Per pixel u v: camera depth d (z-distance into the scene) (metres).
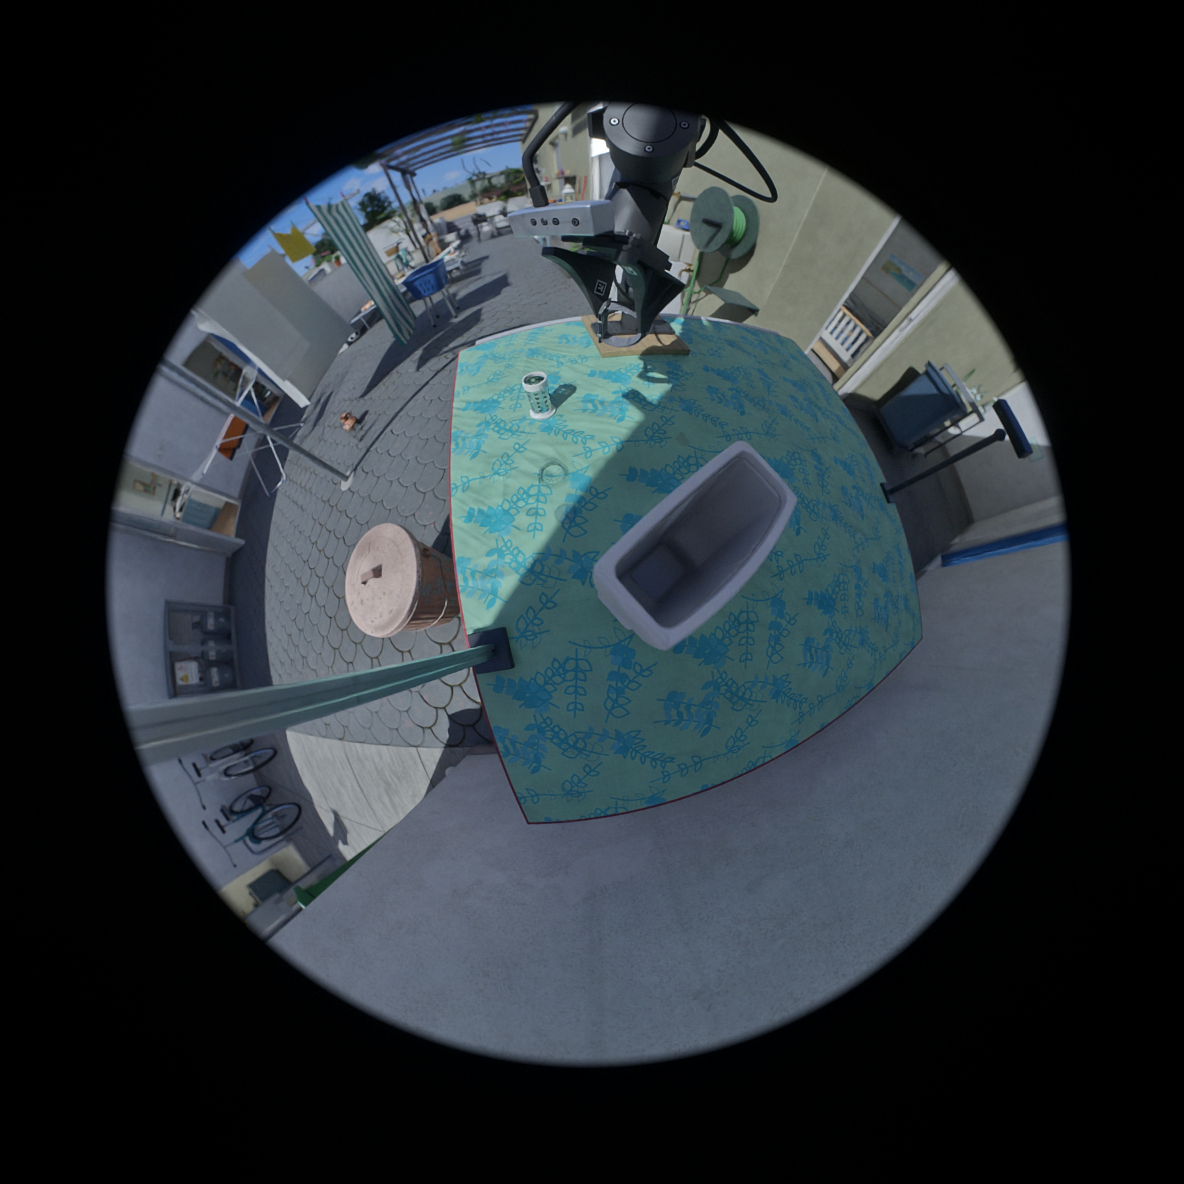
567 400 0.402
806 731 0.313
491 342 0.444
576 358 0.420
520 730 0.334
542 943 0.122
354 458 1.246
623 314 0.366
